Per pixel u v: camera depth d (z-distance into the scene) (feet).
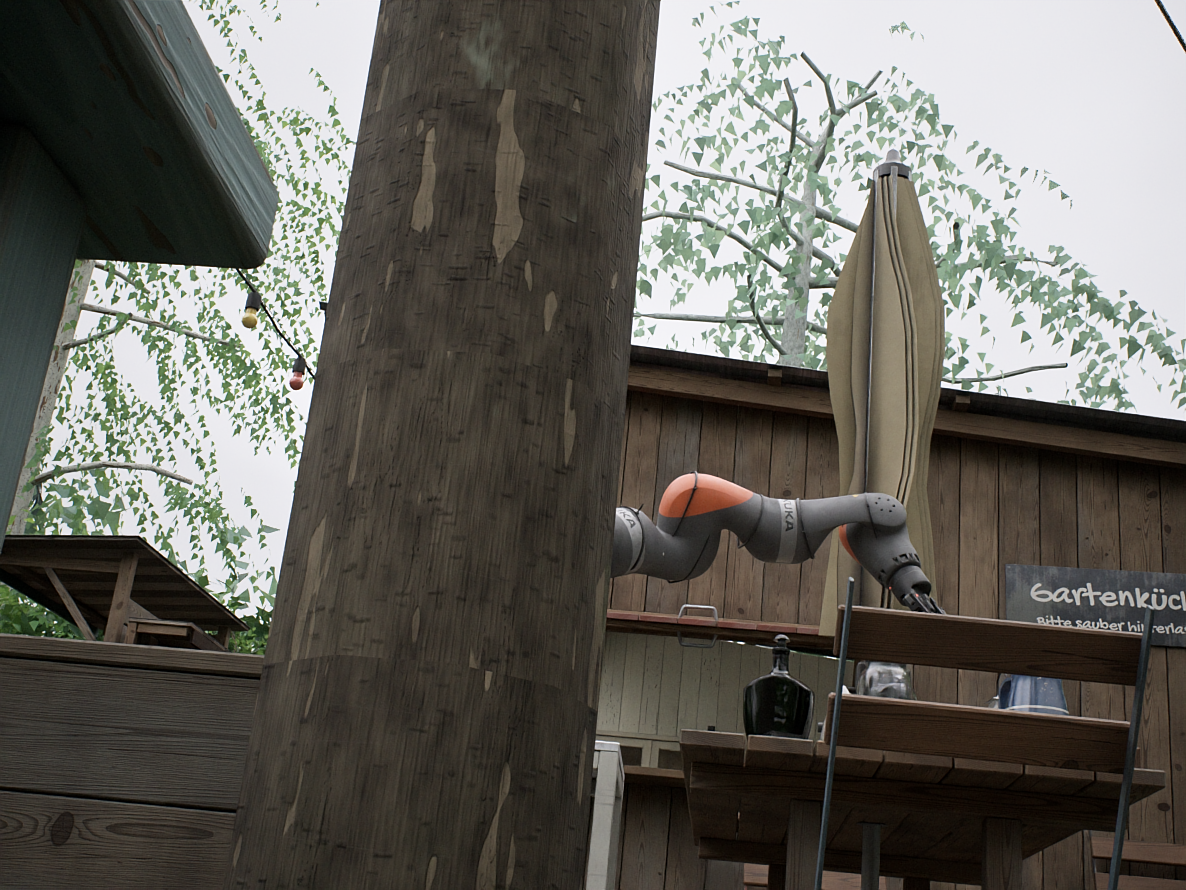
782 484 17.592
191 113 0.909
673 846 16.154
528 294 2.381
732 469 17.713
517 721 2.152
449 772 2.073
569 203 2.478
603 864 8.050
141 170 0.952
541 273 2.406
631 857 16.146
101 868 4.596
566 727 2.231
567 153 2.507
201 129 0.928
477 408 2.276
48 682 4.833
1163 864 15.452
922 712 6.623
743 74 52.254
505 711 2.146
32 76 0.861
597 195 2.515
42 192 0.924
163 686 4.796
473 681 2.133
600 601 2.385
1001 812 8.385
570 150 2.512
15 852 4.636
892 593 10.638
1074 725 6.590
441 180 2.442
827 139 53.624
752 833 11.679
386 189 2.488
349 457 2.291
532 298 2.383
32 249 0.916
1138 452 17.020
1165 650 16.512
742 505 9.994
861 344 11.624
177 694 4.783
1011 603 16.806
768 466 17.688
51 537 23.595
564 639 2.247
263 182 1.053
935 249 56.785
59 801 4.685
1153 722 16.232
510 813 2.104
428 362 2.315
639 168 2.692
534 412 2.322
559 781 2.195
